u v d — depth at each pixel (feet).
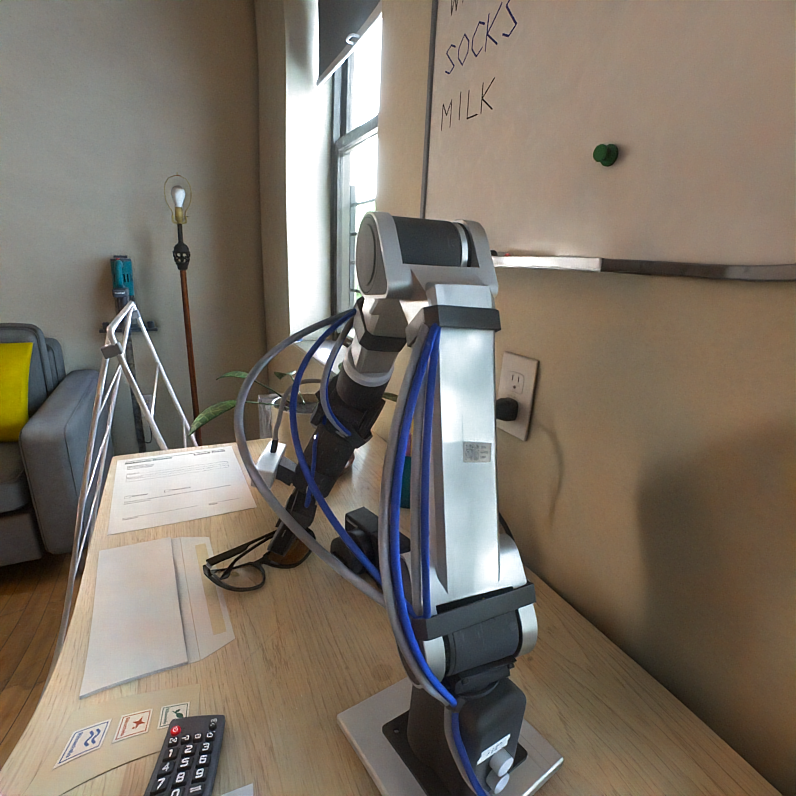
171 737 1.158
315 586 1.855
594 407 1.707
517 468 2.142
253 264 7.611
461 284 0.981
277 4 5.295
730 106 1.189
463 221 1.155
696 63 1.257
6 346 5.533
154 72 6.231
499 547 1.077
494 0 1.937
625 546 1.637
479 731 0.983
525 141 1.859
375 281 1.076
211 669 1.445
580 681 1.466
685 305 1.351
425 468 0.902
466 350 0.985
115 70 6.080
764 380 1.171
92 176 6.277
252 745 1.213
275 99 5.848
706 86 1.234
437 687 0.950
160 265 7.025
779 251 1.106
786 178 1.098
